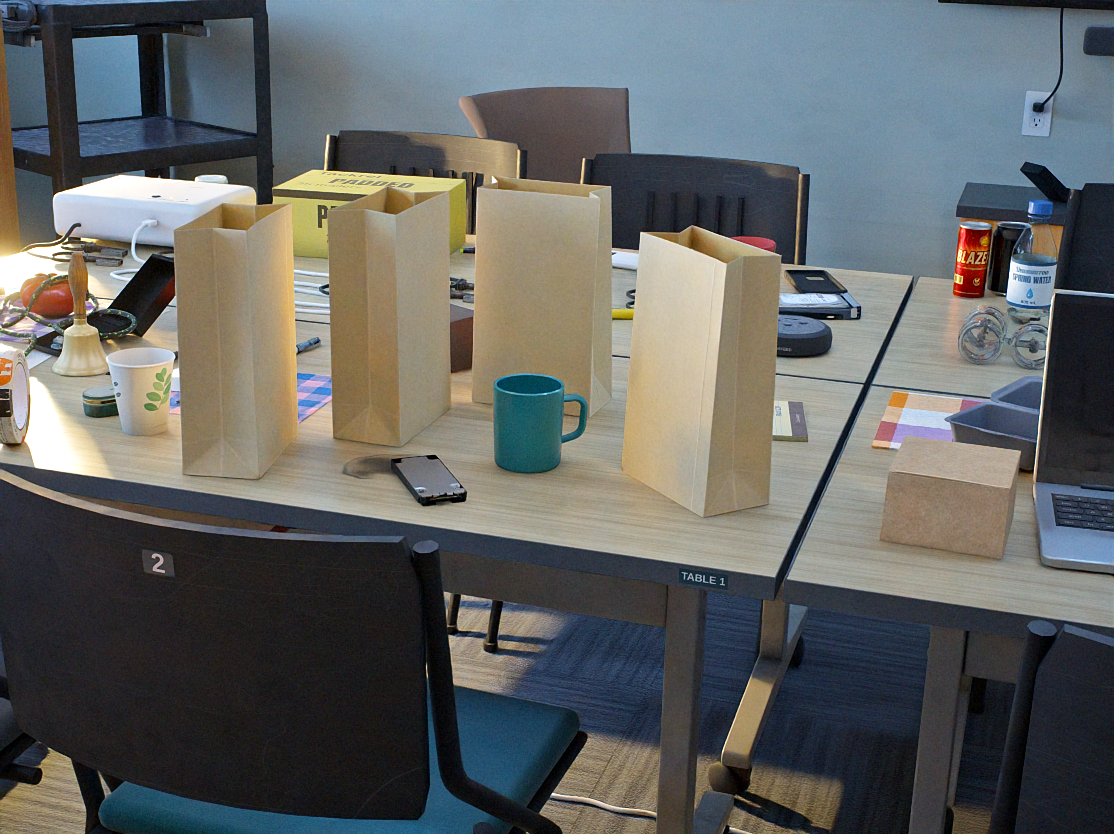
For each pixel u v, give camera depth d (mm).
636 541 1648
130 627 1377
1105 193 2997
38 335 2317
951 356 2331
